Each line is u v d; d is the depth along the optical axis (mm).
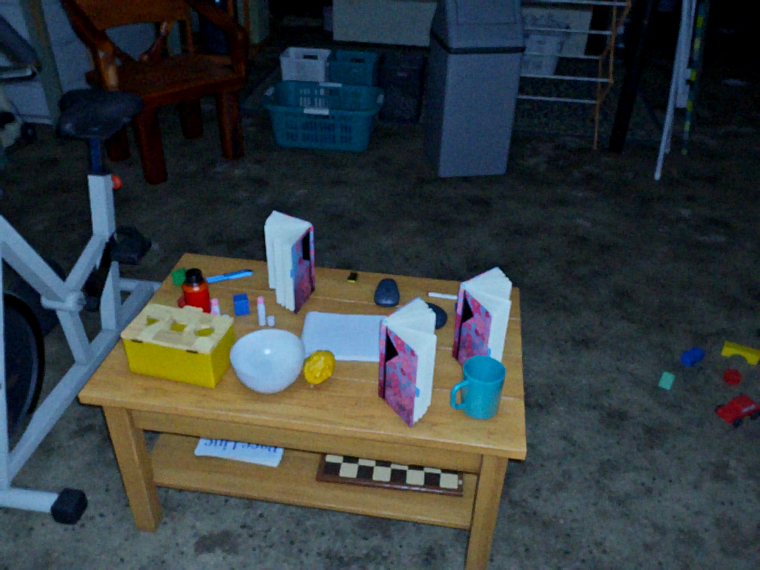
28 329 1717
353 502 1519
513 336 1531
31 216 2871
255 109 4017
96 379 1376
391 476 1568
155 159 3092
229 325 1382
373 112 3368
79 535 1602
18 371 1702
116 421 1407
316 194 3122
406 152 3559
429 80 3328
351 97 3703
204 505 1680
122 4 3144
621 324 2351
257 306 1517
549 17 4713
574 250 2763
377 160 3463
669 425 1954
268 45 5211
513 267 2641
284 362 1413
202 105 4062
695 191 3255
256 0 4900
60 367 2088
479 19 2954
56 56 3509
